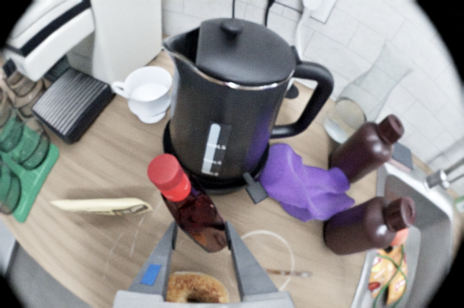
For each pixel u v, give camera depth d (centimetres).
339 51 39.7
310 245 35.0
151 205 34.2
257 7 38.9
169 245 16.7
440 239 44.5
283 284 31.6
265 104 21.6
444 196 45.6
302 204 34.0
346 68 42.3
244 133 24.7
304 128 33.8
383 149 29.5
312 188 38.1
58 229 29.3
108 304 26.0
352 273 33.4
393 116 27.5
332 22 34.7
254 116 22.6
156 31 40.1
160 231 32.7
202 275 29.4
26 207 28.8
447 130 36.5
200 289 26.9
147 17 34.5
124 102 41.6
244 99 20.3
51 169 33.3
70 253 28.1
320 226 36.7
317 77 23.6
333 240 32.0
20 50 15.0
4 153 31.6
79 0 18.6
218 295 26.9
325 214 35.0
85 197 32.7
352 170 35.7
